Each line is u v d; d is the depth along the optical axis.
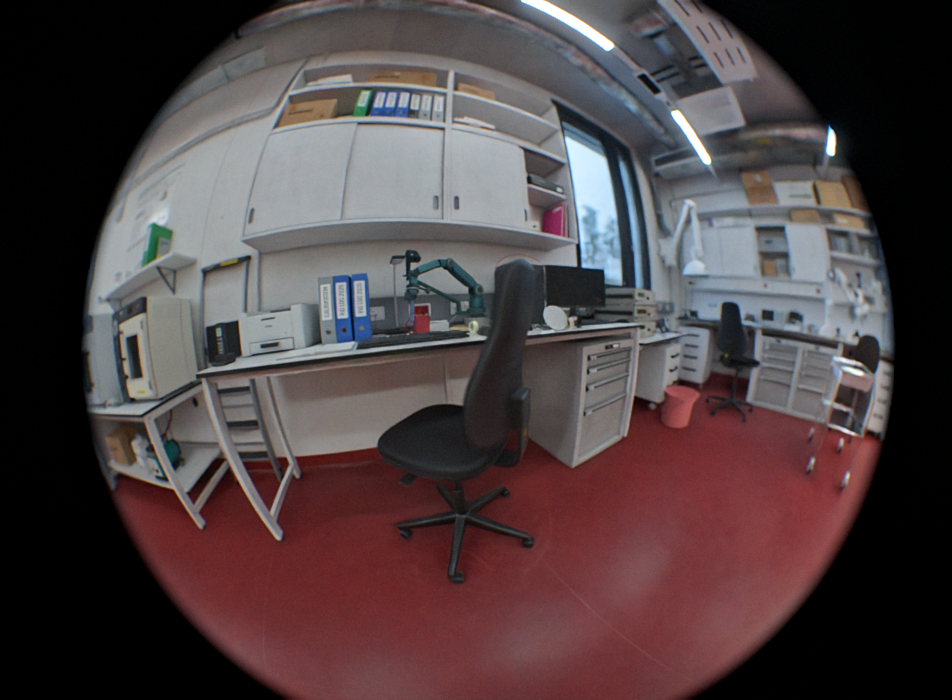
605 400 1.396
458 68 1.167
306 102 0.629
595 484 1.145
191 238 0.570
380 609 0.426
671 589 0.364
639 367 2.069
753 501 0.517
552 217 1.639
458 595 0.548
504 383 0.604
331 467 1.288
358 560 0.641
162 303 0.356
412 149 0.999
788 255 1.070
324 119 0.701
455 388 1.669
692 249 2.049
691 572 0.389
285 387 1.134
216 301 0.808
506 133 1.494
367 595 0.476
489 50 1.010
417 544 0.799
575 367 1.258
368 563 0.640
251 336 0.694
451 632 0.377
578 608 0.439
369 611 0.403
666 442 1.386
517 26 0.589
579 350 1.218
